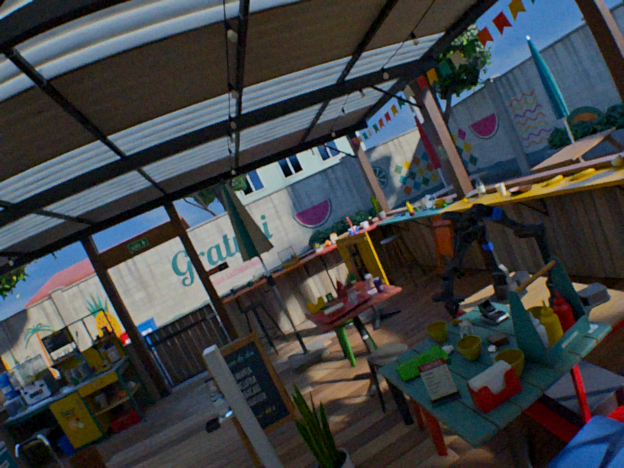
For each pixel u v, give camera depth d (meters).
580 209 2.572
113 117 2.434
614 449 0.620
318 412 2.818
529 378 1.064
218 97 2.933
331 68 3.260
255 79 2.874
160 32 1.765
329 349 3.994
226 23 1.500
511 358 1.157
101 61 1.734
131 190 4.413
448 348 1.439
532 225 1.280
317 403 2.965
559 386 1.536
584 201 2.509
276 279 5.428
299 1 1.997
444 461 1.751
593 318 1.252
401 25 2.899
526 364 1.137
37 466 4.051
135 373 4.805
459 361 1.359
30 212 2.813
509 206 3.294
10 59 1.277
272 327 4.925
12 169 2.378
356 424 2.436
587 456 0.925
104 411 4.450
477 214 1.202
